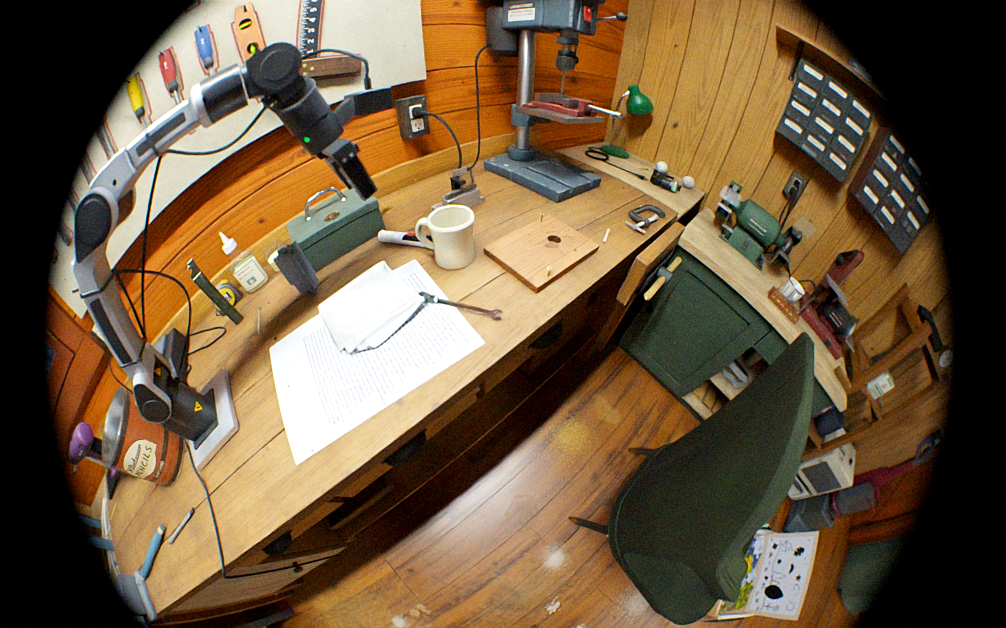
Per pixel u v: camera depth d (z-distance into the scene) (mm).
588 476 1076
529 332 399
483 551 904
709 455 360
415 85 458
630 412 1232
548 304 428
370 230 509
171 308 327
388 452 323
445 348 381
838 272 425
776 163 519
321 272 476
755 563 594
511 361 516
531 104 482
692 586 453
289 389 337
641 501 549
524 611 751
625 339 1296
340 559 822
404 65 378
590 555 881
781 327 561
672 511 380
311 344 382
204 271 374
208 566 152
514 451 1143
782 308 576
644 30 509
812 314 545
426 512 987
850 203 304
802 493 709
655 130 868
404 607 735
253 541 206
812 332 543
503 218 559
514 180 654
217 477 243
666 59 563
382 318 385
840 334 464
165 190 180
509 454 1136
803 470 694
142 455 142
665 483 475
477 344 385
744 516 196
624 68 729
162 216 211
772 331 612
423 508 995
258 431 297
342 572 788
